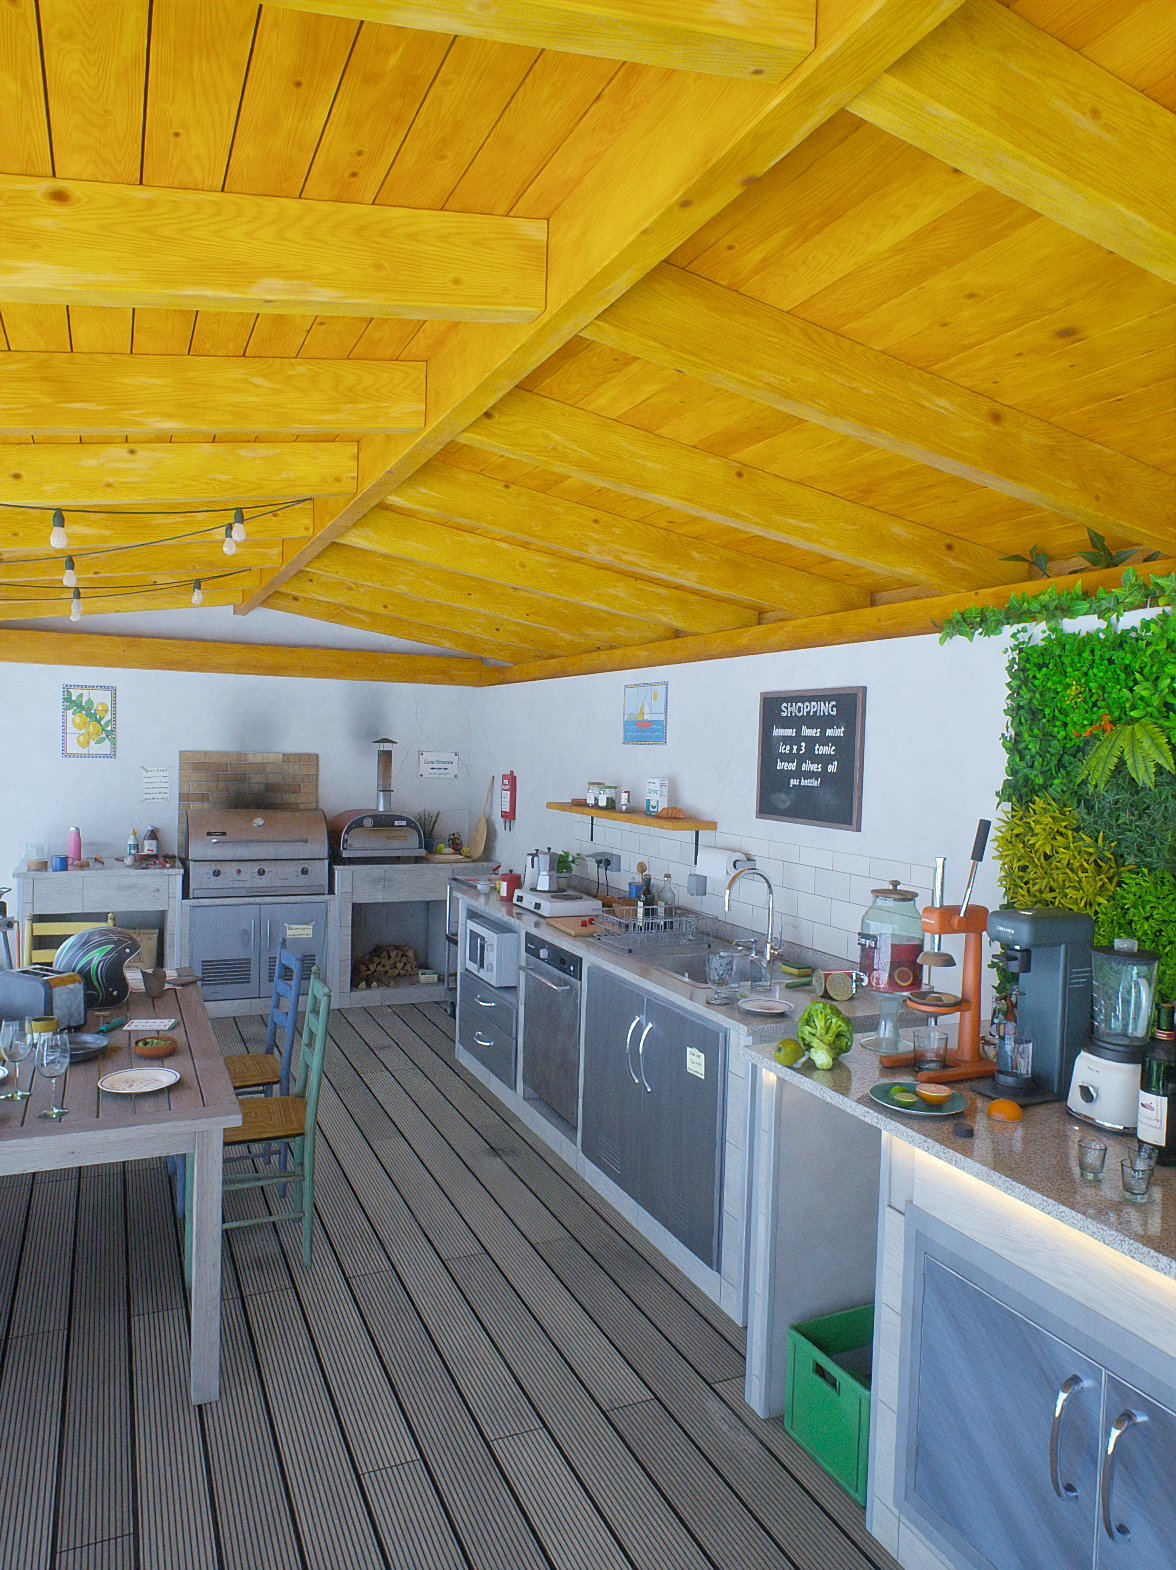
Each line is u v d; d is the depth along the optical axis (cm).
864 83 122.7
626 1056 364.0
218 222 169.3
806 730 389.1
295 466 332.1
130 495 313.1
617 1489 240.1
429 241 183.4
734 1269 311.9
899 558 330.2
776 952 383.7
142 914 661.4
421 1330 302.4
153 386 240.4
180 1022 343.7
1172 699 251.4
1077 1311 180.0
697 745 464.7
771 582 406.8
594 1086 397.4
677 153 148.7
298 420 253.8
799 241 188.4
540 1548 224.0
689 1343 299.8
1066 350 211.0
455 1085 518.6
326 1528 225.6
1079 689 276.5
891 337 217.5
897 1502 220.2
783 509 311.7
